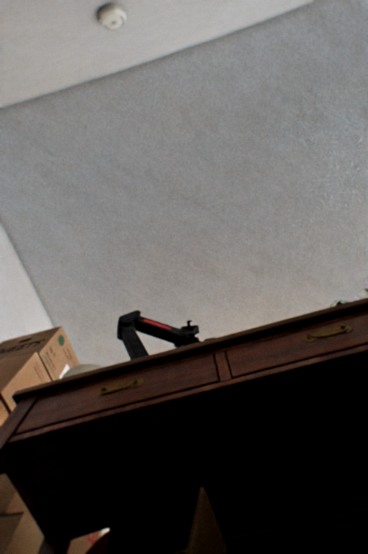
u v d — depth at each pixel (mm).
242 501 721
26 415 620
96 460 580
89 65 1728
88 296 2426
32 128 2005
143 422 553
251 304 2500
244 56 1908
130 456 580
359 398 550
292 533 650
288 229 2295
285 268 2402
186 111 1999
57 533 648
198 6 1488
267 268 2396
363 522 639
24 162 2073
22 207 2174
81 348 2588
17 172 2093
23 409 633
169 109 1992
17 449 563
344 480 706
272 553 633
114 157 2081
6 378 1312
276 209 2240
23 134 2015
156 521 734
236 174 2146
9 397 1258
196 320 2533
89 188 2145
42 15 1243
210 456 588
